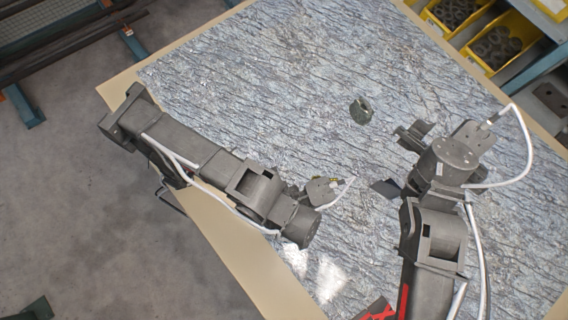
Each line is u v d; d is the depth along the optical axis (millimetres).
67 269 1608
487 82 1062
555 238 903
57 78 1943
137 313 1566
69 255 1629
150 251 1663
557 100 1151
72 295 1572
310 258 839
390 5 1138
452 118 1006
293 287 815
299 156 929
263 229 469
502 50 1205
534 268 872
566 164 982
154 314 1570
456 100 1028
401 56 1069
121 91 958
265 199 443
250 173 458
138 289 1601
